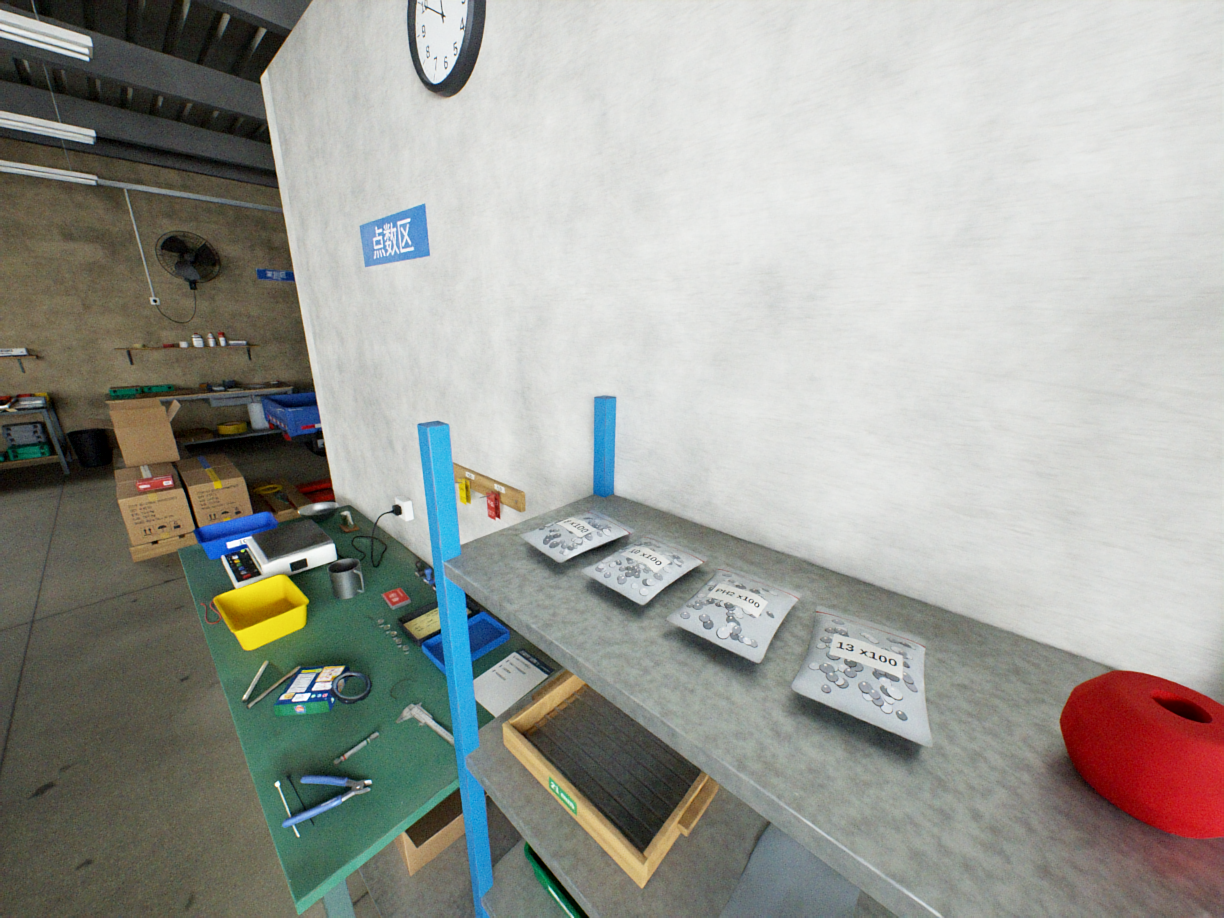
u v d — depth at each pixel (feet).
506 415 3.982
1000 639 1.784
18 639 7.989
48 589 9.473
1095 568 1.627
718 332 2.440
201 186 19.029
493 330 3.839
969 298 1.706
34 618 8.556
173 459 13.358
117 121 14.423
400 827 2.873
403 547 6.361
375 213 4.848
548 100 2.889
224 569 5.698
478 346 4.047
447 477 2.190
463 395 4.411
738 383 2.425
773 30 1.950
